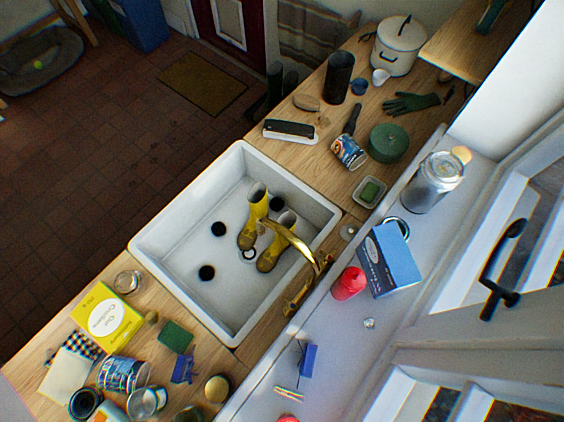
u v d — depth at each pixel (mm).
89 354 929
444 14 1330
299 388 731
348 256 863
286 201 1379
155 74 2640
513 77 776
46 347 948
